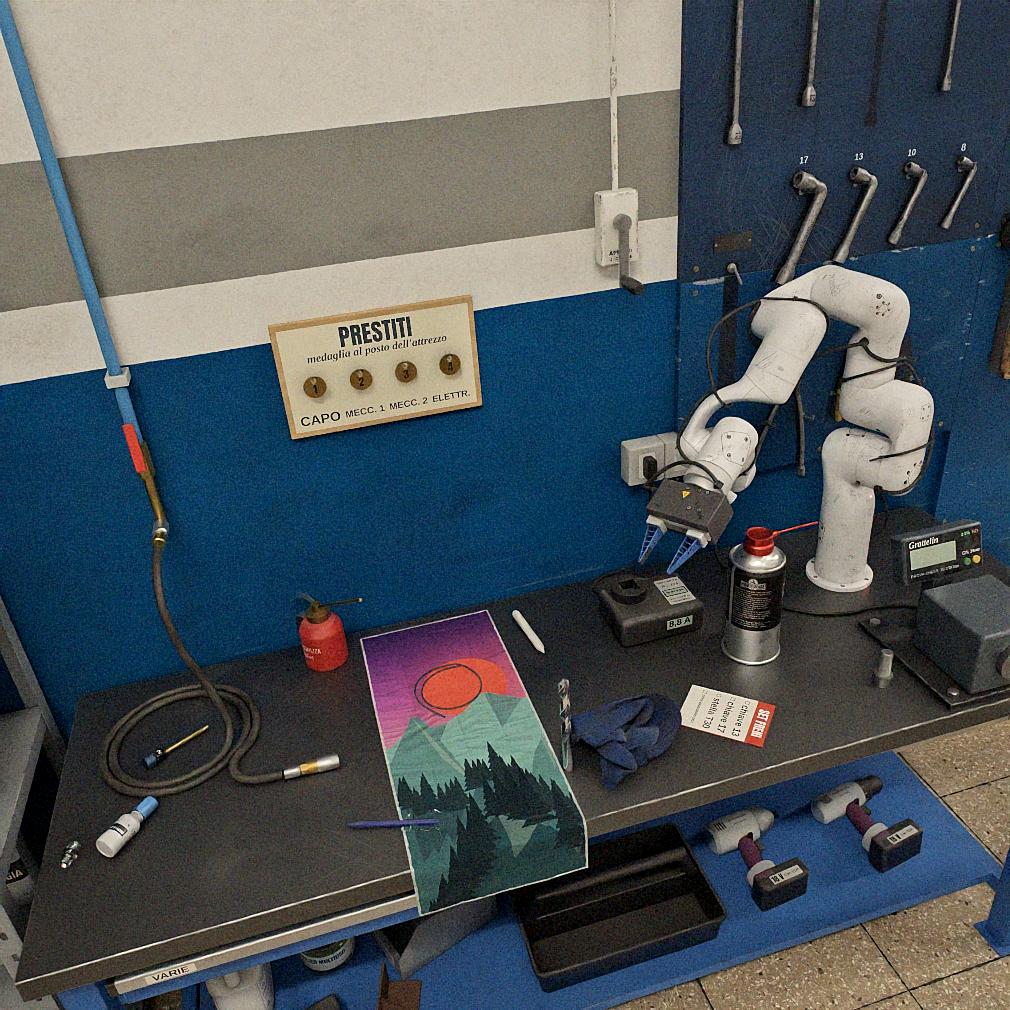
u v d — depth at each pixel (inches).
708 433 59.97
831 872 73.75
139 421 56.16
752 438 56.54
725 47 54.85
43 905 47.60
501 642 64.54
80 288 51.68
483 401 62.13
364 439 60.96
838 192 61.51
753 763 52.55
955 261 66.82
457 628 66.43
